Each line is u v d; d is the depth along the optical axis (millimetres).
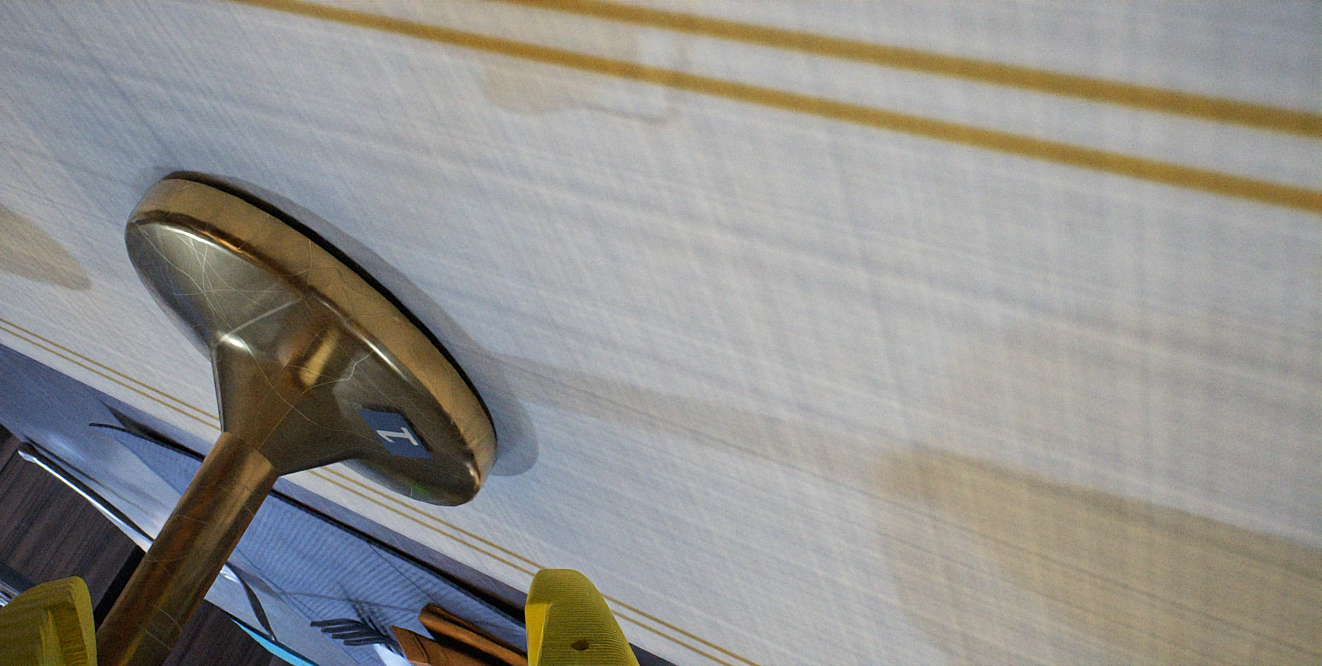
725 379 207
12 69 273
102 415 535
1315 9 102
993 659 236
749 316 188
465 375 269
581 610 117
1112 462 167
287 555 541
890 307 166
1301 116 110
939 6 122
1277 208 119
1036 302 150
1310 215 118
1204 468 157
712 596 293
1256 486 154
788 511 234
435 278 238
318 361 261
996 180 137
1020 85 125
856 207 154
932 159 140
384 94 194
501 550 357
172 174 270
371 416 268
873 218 153
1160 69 114
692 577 290
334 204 237
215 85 224
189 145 252
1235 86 112
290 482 442
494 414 278
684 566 288
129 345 408
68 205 327
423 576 430
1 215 370
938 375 173
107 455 609
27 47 258
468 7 164
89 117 270
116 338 411
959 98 130
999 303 153
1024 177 134
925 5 123
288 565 558
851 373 185
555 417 260
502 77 173
